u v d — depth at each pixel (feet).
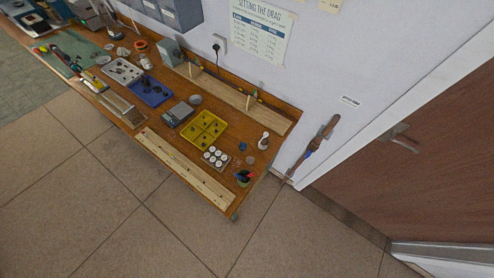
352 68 1.983
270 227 4.877
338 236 4.814
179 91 3.360
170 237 4.684
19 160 5.642
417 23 1.435
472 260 3.041
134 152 5.903
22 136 6.083
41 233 4.643
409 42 1.545
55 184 5.294
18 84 7.288
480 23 1.250
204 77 3.491
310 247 4.664
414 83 1.733
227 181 2.504
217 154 2.575
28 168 5.518
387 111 2.047
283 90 2.865
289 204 5.202
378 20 1.566
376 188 3.694
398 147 2.706
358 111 2.317
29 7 4.208
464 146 2.153
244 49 2.725
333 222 4.989
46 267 4.286
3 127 6.242
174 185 5.385
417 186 3.013
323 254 4.592
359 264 4.506
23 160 5.646
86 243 4.560
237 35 2.615
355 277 4.367
